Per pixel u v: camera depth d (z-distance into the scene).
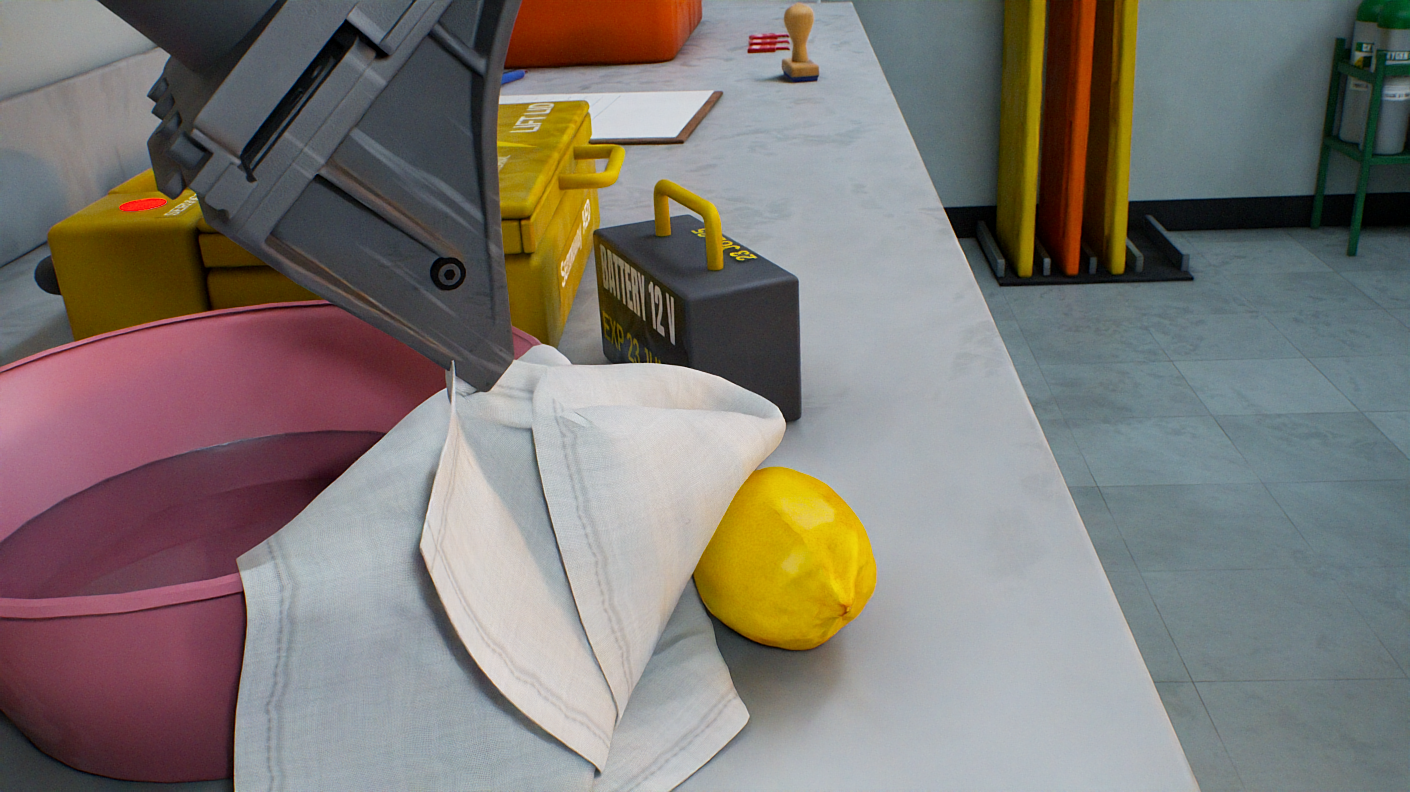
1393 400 2.674
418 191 0.295
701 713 0.362
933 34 3.660
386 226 0.295
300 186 0.265
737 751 0.353
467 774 0.333
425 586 0.319
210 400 0.472
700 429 0.362
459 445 0.313
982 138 3.773
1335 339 3.000
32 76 0.899
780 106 1.212
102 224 0.586
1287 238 3.737
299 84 0.281
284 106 0.271
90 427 0.448
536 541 0.339
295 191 0.265
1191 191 3.804
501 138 0.711
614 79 1.404
